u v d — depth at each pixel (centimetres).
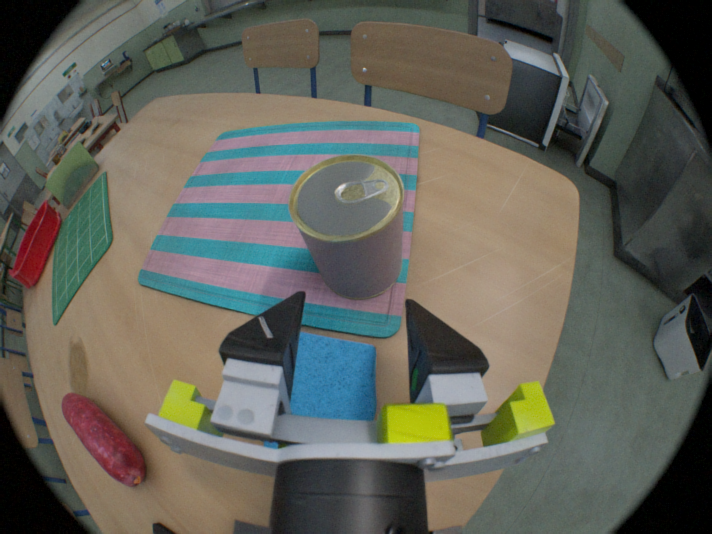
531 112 117.1
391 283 23.7
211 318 25.3
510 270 23.4
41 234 36.2
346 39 261.0
